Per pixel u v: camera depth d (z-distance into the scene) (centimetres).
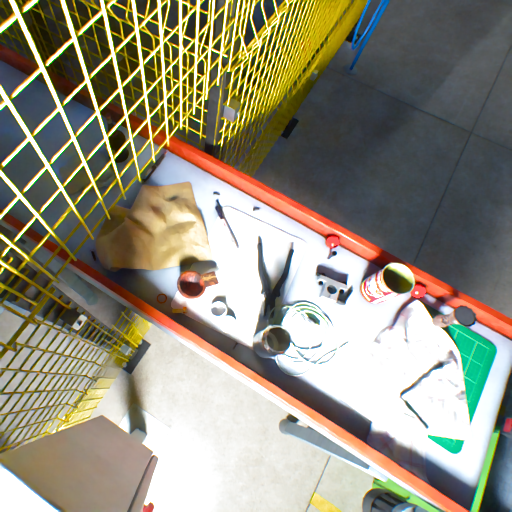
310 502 152.4
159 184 98.0
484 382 81.3
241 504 151.7
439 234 198.0
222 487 153.7
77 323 68.7
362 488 154.6
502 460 75.6
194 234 91.5
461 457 76.2
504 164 215.1
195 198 96.7
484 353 83.5
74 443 48.3
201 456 157.7
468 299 83.7
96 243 90.5
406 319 84.0
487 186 209.5
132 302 81.9
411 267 86.2
